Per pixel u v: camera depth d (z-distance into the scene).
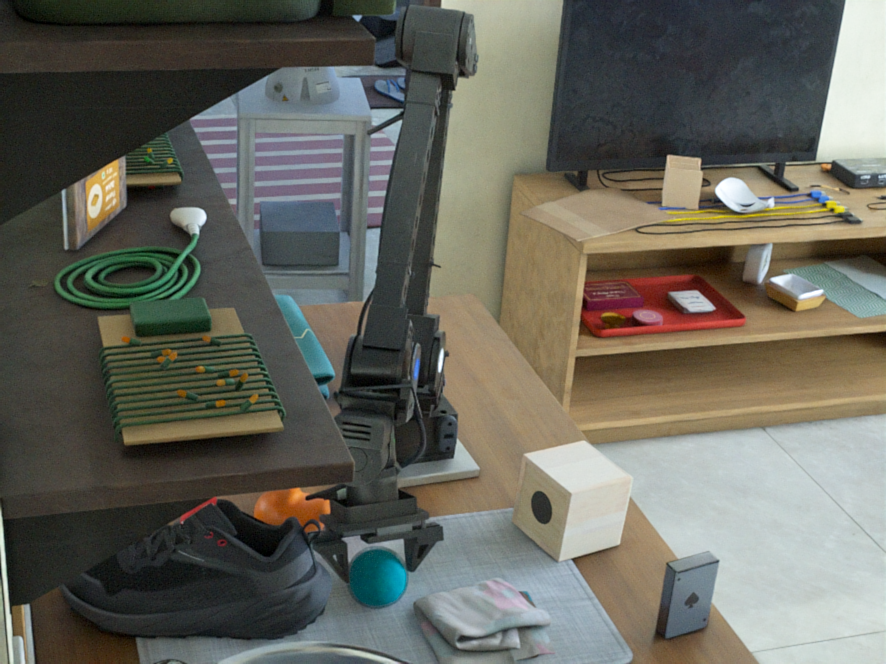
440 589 1.621
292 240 3.890
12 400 1.045
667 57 3.360
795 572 3.026
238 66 0.852
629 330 3.359
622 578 1.672
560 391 3.332
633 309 3.499
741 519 3.199
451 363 2.138
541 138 3.524
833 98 3.729
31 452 0.982
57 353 1.115
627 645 1.553
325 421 1.049
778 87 3.487
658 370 3.663
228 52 0.847
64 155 0.914
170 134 1.607
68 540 1.038
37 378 1.077
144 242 1.325
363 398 1.522
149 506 1.047
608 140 3.409
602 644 1.551
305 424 1.043
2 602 0.696
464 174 3.503
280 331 1.178
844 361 3.786
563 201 3.351
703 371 3.675
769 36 3.417
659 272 3.728
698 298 3.542
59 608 1.548
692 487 3.308
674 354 3.753
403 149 1.605
